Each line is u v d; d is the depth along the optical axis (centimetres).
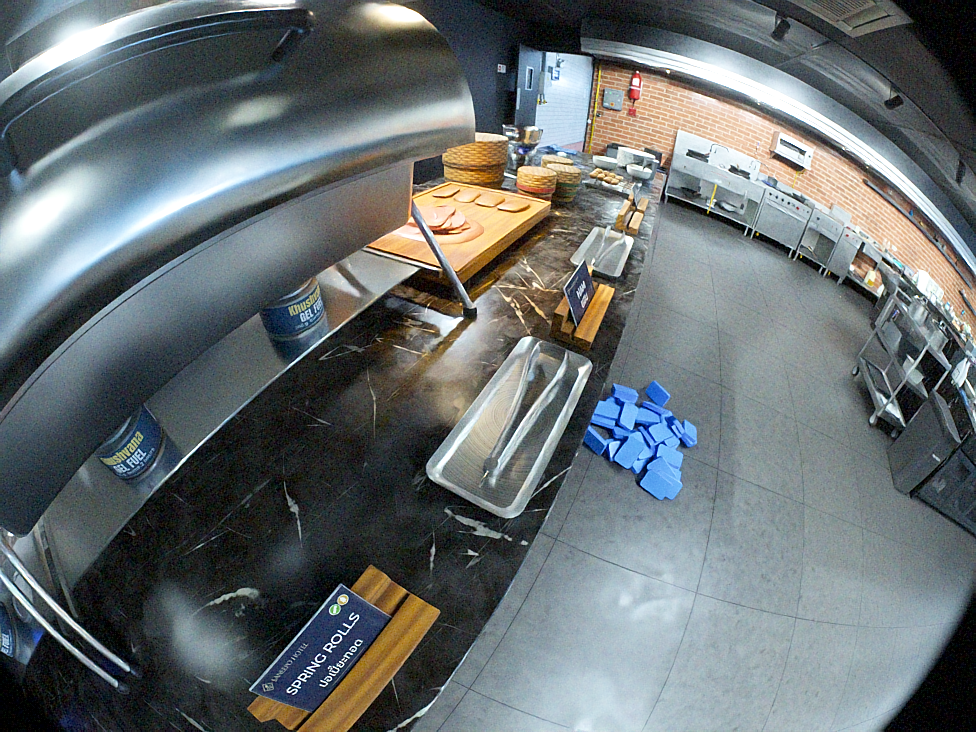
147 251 12.0
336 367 43.0
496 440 34.2
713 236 349.5
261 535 26.3
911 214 179.3
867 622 43.7
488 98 400.5
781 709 37.1
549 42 401.8
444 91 27.2
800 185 324.0
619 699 63.8
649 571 97.4
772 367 177.3
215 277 20.4
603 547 106.0
